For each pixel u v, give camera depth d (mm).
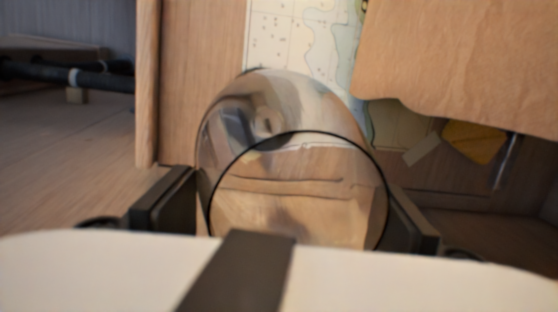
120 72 1038
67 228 229
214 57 286
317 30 291
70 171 319
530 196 394
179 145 309
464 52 148
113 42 1005
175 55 281
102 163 351
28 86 631
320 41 294
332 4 285
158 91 291
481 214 388
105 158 367
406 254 87
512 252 304
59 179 299
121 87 593
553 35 105
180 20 272
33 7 941
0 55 561
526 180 384
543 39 109
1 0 922
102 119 524
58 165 328
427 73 175
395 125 334
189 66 286
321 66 302
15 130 407
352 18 291
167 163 314
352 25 293
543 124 109
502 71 126
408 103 192
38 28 962
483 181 375
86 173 321
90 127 471
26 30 959
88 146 395
